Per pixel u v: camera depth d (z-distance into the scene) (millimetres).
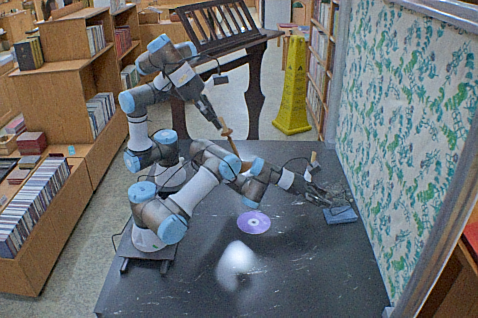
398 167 928
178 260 1122
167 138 1323
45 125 2536
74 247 2221
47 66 2402
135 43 3541
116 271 1093
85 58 2462
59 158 2187
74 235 2317
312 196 1142
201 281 1047
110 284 1049
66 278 2001
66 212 2168
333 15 2584
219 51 2047
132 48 3412
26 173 2189
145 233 1097
